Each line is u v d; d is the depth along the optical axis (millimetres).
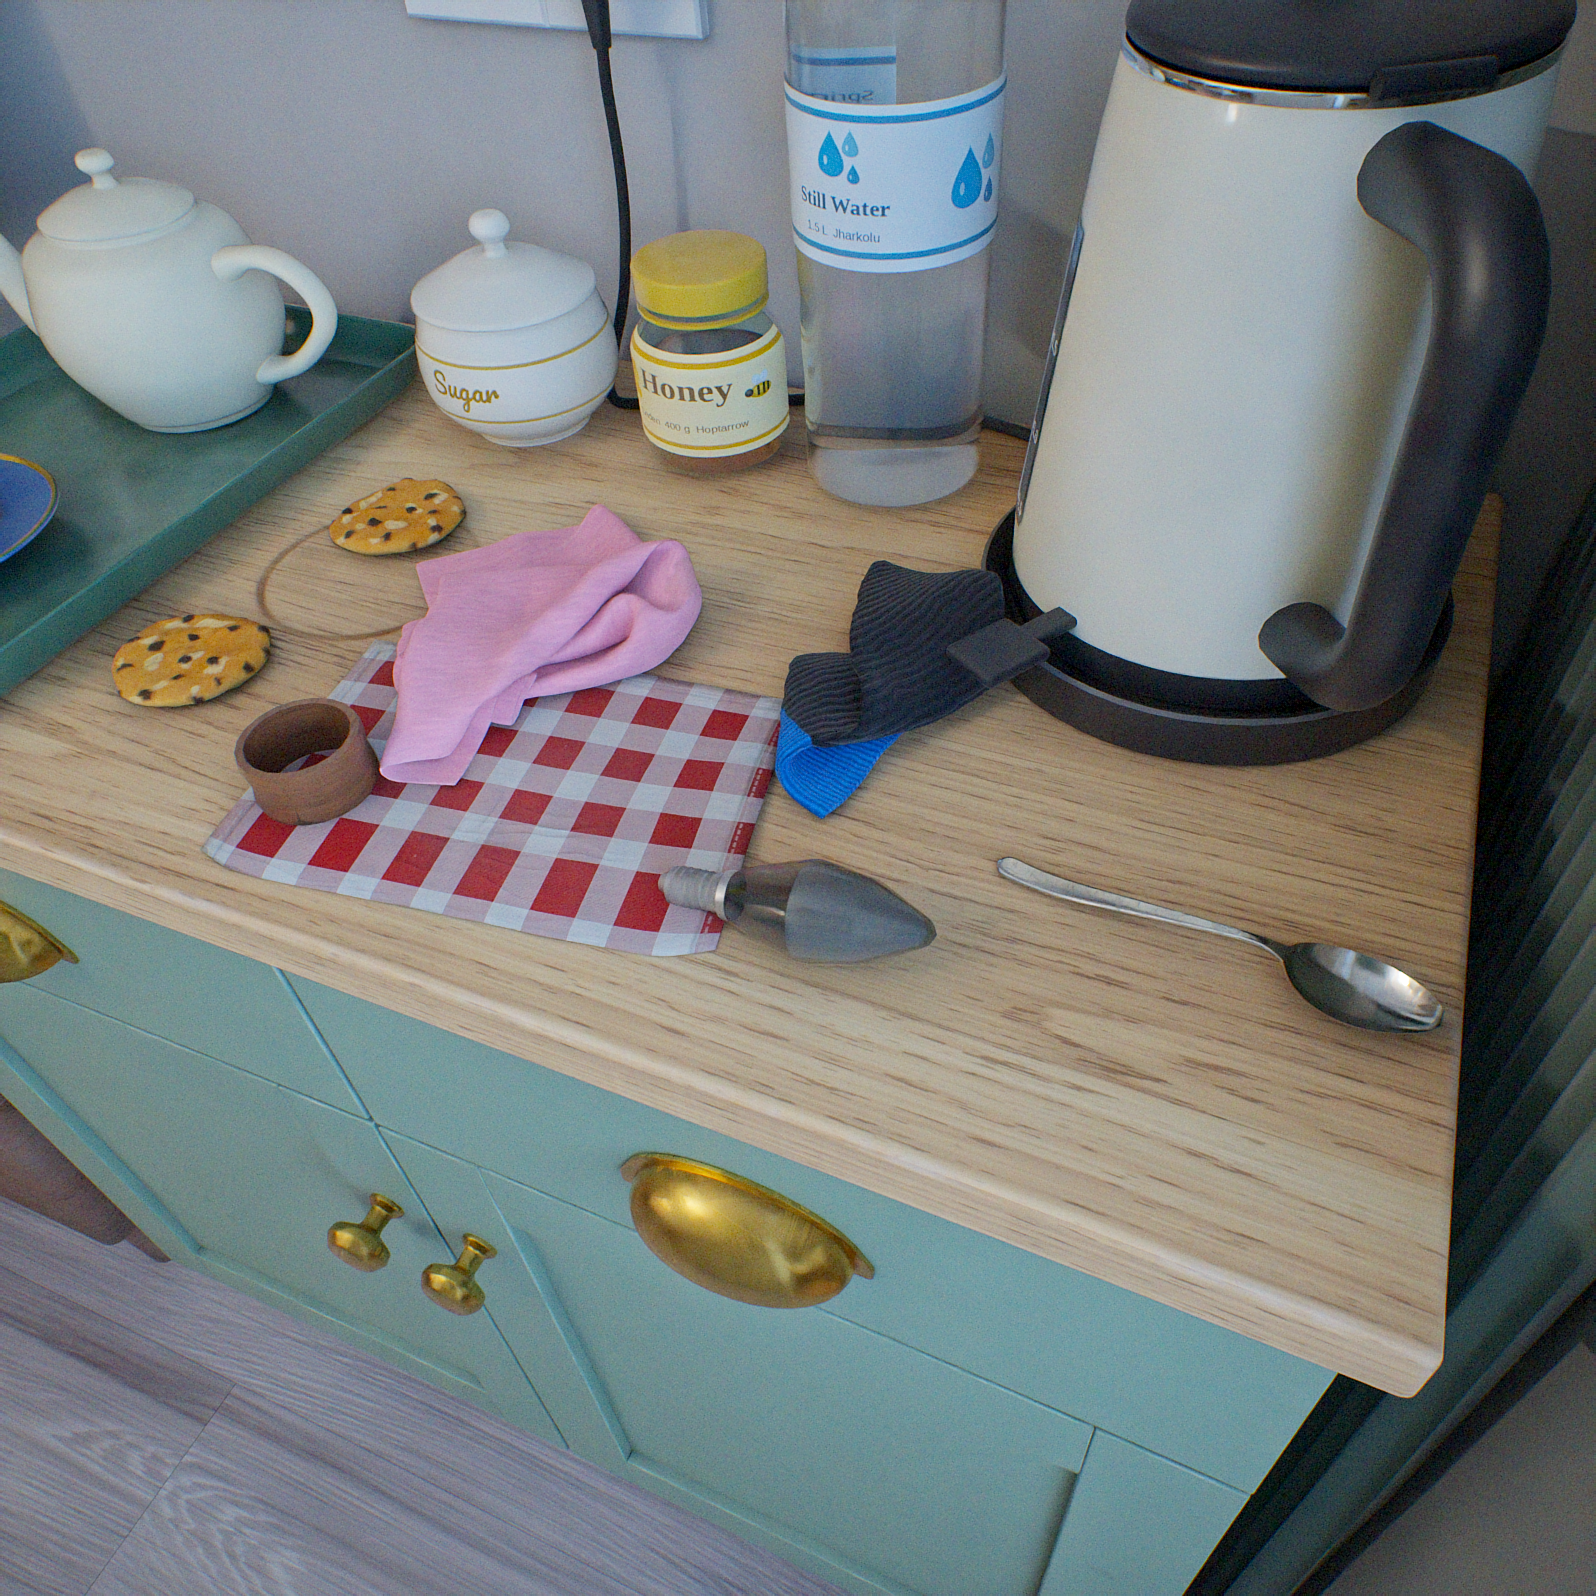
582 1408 780
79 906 508
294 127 711
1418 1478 549
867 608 484
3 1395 1050
